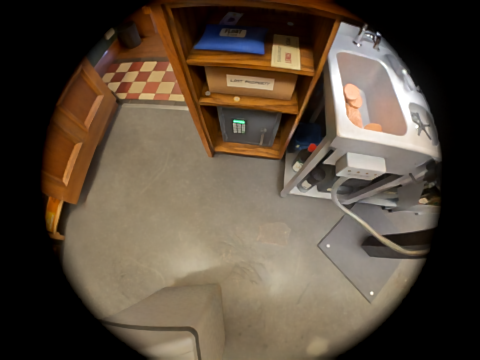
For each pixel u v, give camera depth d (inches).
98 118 48.93
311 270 41.56
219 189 48.51
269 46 24.05
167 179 49.58
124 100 59.80
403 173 22.64
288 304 39.11
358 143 18.17
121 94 60.88
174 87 61.11
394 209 43.66
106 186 49.02
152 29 70.42
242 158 51.56
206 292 33.34
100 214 46.28
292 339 36.38
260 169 50.37
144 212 46.52
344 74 25.86
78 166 43.51
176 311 23.82
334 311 38.20
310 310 38.51
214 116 44.03
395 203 41.15
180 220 45.82
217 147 48.45
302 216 45.93
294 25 26.20
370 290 38.95
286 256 42.76
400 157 19.07
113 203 47.34
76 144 42.15
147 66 65.65
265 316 38.31
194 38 24.35
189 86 27.82
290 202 47.18
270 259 42.58
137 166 51.01
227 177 49.65
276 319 38.04
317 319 37.75
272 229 44.93
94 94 46.10
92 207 46.93
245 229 44.98
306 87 26.36
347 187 36.04
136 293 39.79
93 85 44.05
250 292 40.15
